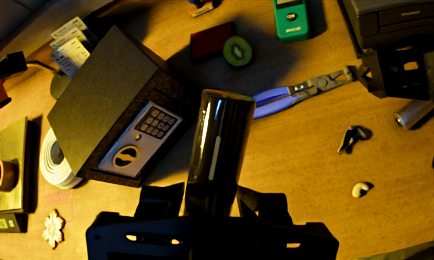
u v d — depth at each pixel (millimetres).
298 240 191
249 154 557
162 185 624
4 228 831
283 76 562
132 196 652
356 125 484
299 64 553
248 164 554
